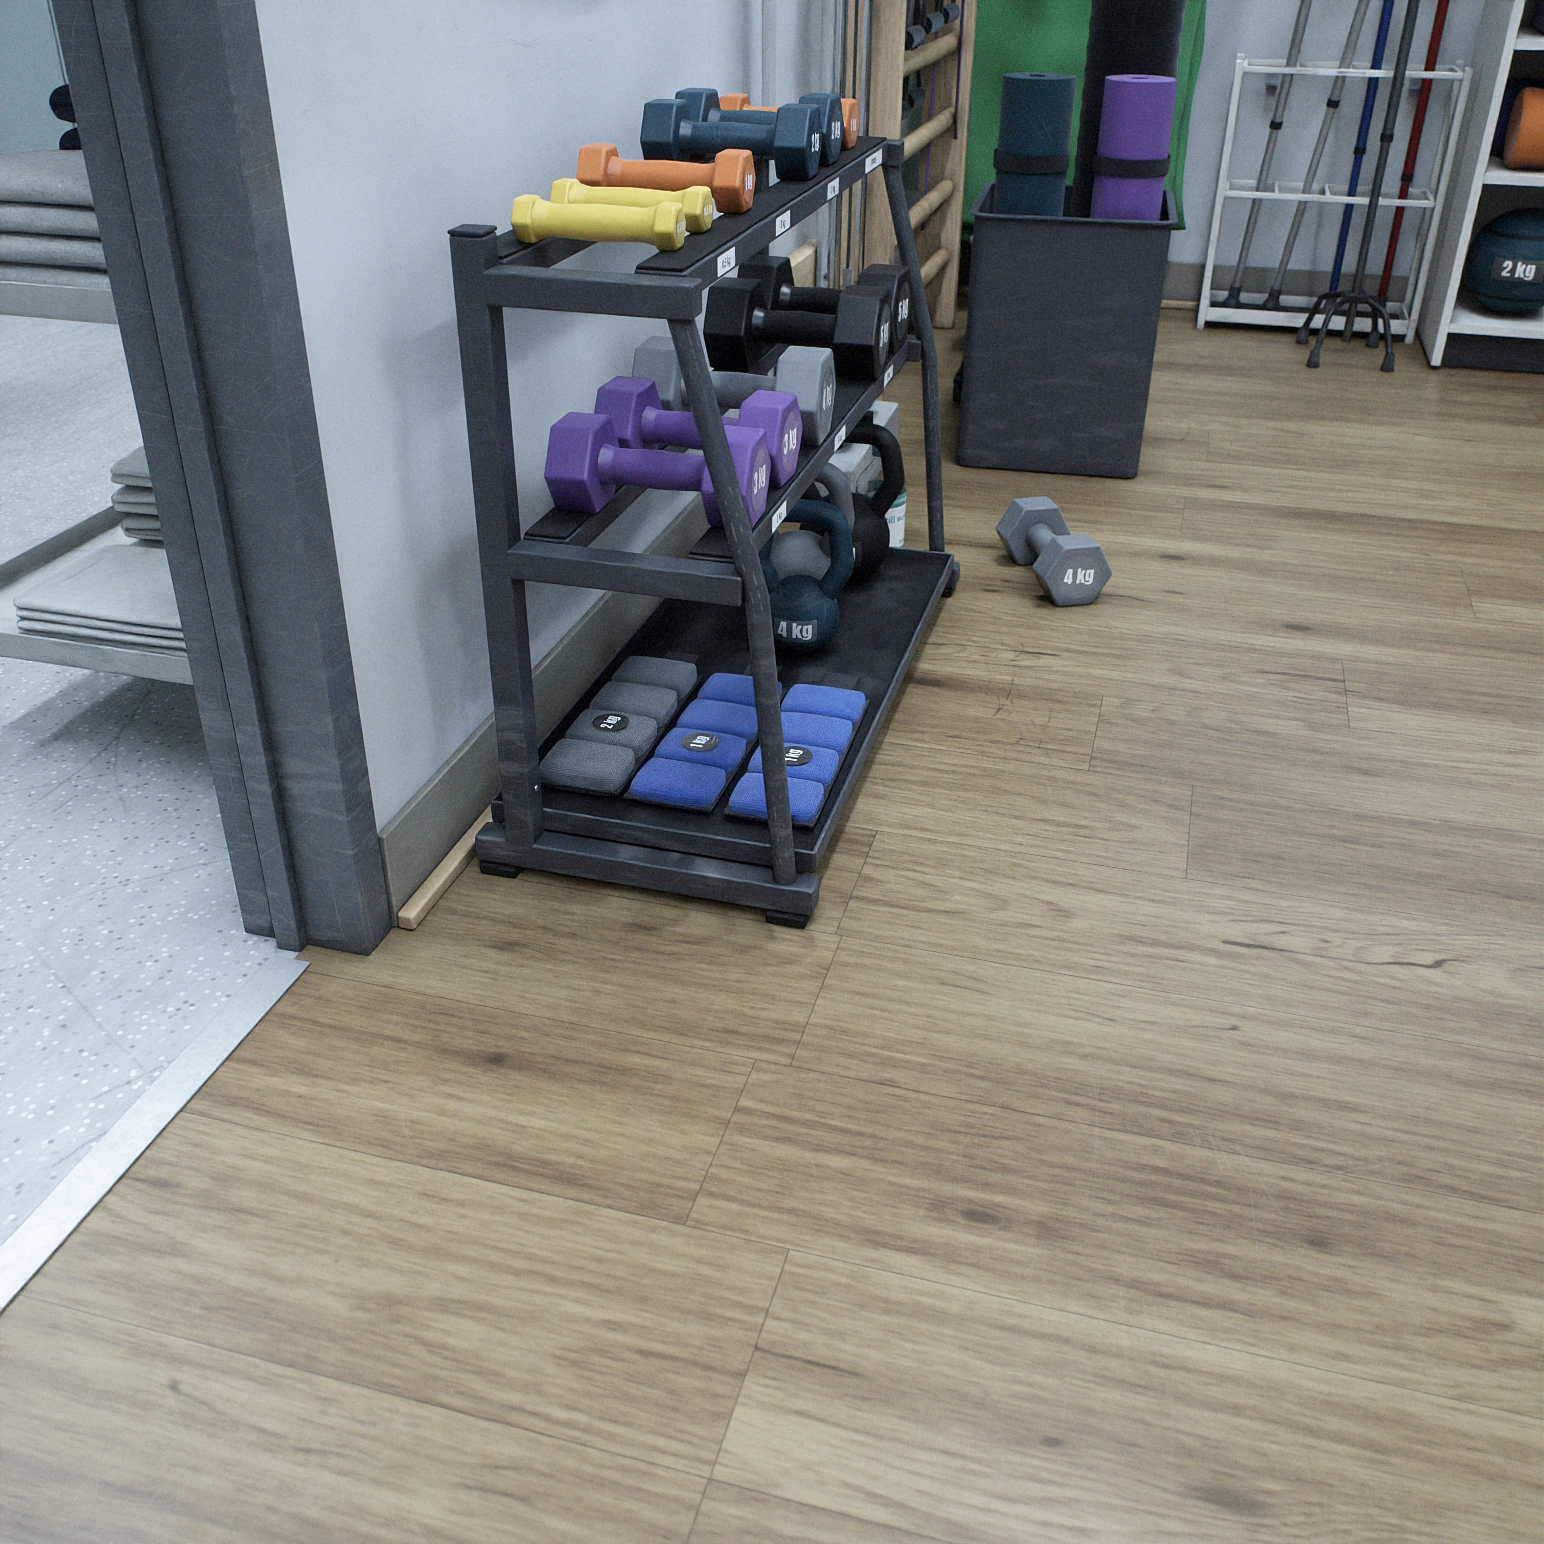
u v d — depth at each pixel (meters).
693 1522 0.913
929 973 1.380
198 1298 1.056
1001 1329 1.038
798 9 2.324
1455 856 1.554
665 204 1.233
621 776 1.542
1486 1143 1.196
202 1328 1.034
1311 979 1.376
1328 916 1.461
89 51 1.038
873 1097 1.237
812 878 1.438
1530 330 3.065
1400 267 3.460
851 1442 0.961
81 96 1.056
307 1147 1.184
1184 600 2.116
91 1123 1.206
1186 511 2.423
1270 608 2.094
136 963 1.386
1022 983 1.368
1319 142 3.235
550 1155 1.178
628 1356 1.017
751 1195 1.143
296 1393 0.990
